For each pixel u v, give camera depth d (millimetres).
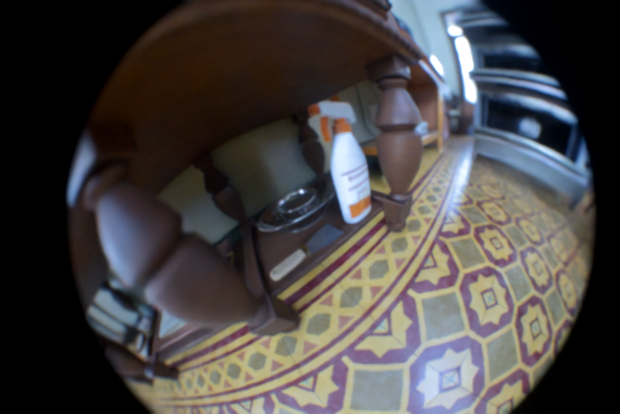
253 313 129
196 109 72
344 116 181
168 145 83
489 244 189
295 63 87
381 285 247
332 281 289
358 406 63
